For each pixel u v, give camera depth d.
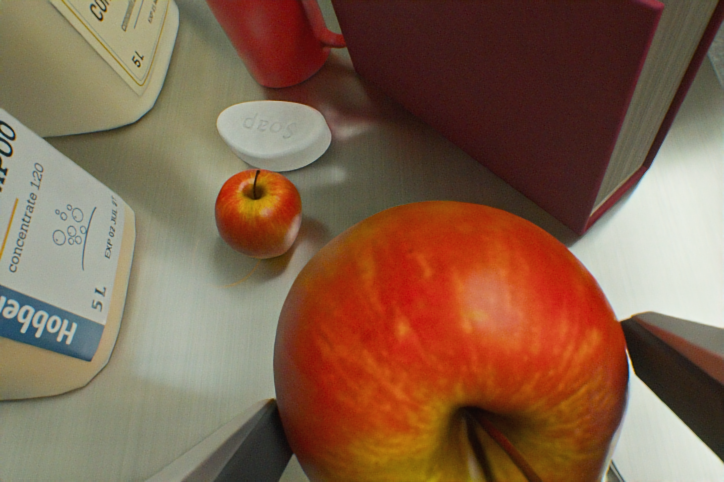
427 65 0.325
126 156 0.461
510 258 0.072
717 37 1.378
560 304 0.069
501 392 0.068
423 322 0.068
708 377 0.059
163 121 0.468
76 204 0.352
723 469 0.262
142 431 0.348
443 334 0.067
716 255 0.305
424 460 0.070
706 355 0.060
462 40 0.274
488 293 0.068
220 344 0.361
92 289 0.356
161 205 0.427
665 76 0.240
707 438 0.061
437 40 0.294
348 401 0.069
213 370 0.354
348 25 0.376
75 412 0.366
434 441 0.071
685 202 0.323
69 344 0.335
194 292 0.384
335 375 0.070
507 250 0.073
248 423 0.085
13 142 0.309
